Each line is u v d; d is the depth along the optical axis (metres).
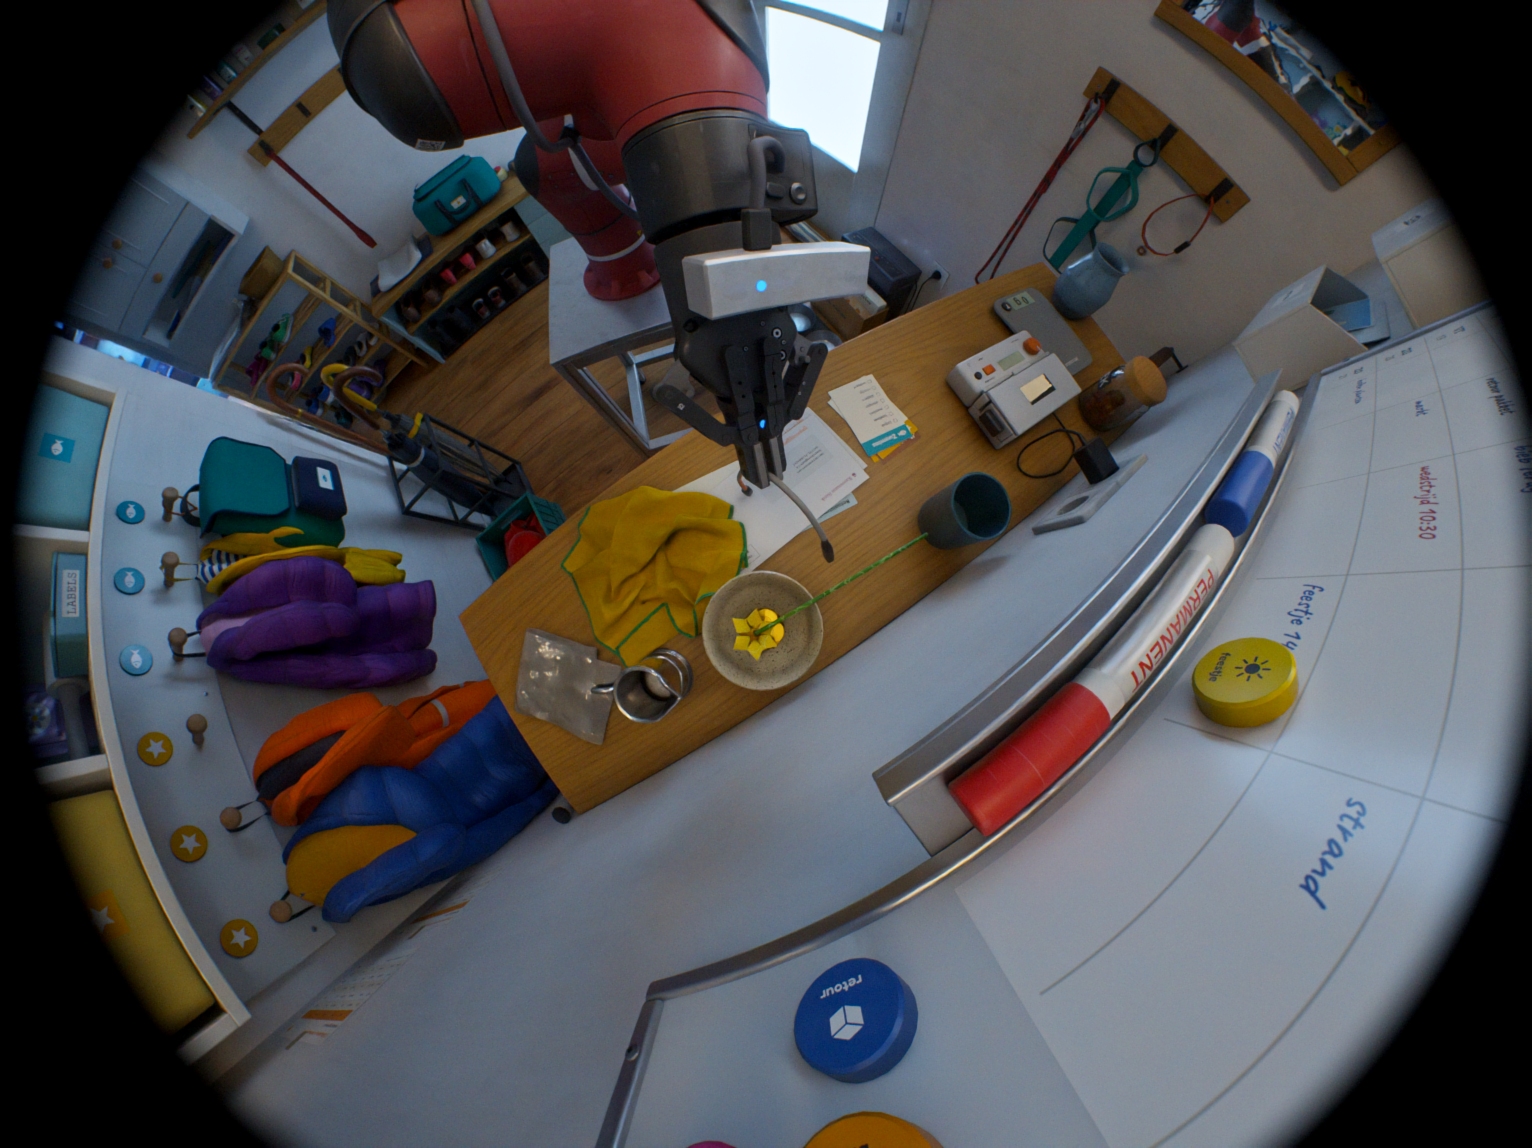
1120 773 0.070
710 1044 0.057
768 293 0.131
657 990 0.081
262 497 0.289
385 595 0.481
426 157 0.587
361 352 0.968
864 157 0.824
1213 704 0.056
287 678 0.294
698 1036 0.061
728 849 0.179
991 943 0.054
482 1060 0.063
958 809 0.090
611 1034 0.075
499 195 0.846
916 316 0.446
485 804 0.485
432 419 0.797
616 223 0.451
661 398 0.190
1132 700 0.084
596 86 0.076
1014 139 0.450
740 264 0.115
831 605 0.431
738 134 0.102
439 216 0.734
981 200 0.656
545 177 0.286
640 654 0.416
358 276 0.777
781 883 0.131
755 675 0.402
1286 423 0.078
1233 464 0.090
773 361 0.206
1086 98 0.263
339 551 0.397
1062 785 0.081
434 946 0.186
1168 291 0.440
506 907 0.225
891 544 0.434
